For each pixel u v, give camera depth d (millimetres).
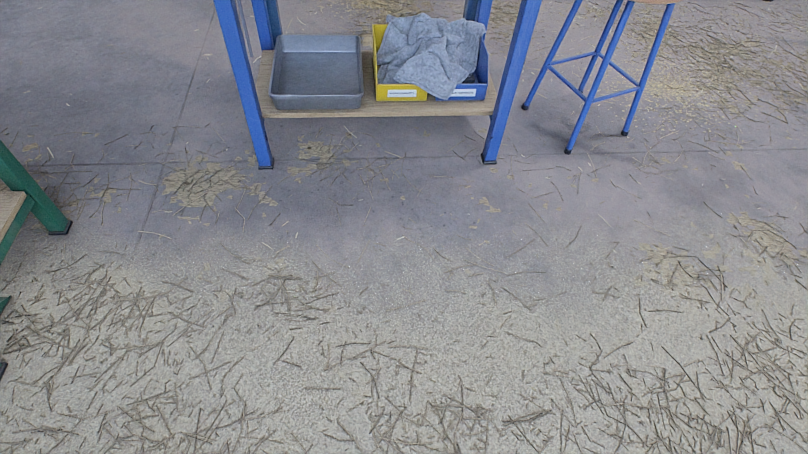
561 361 1134
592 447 1013
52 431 965
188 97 1685
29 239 1263
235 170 1470
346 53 1589
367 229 1355
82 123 1564
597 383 1102
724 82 1962
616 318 1218
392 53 1522
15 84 1671
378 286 1237
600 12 2290
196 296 1184
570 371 1119
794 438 1051
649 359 1151
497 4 2270
